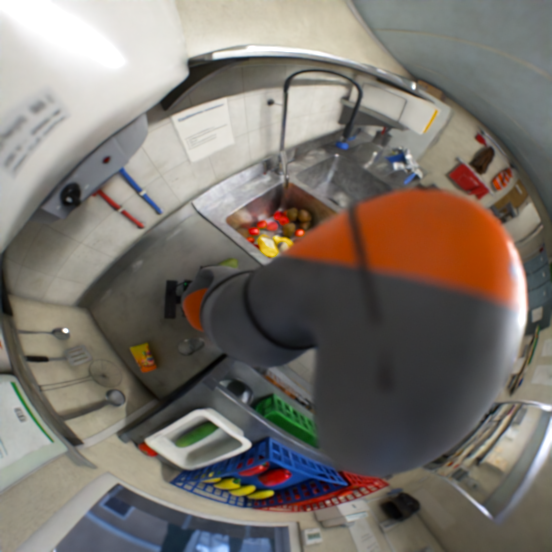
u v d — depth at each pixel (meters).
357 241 0.079
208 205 0.839
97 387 0.435
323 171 1.048
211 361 0.686
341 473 0.304
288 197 1.009
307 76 0.342
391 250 0.065
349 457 0.053
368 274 0.070
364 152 0.889
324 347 0.086
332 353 0.078
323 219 0.962
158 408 0.567
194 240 0.796
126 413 0.441
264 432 0.367
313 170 0.962
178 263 0.773
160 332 0.707
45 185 0.062
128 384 0.591
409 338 0.050
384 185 0.917
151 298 0.737
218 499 0.202
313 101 0.552
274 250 0.965
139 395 0.586
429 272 0.052
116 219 0.541
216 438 0.357
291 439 0.363
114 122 0.075
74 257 0.491
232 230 0.808
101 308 0.722
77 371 0.406
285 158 0.642
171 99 0.224
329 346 0.081
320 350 0.091
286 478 0.270
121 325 0.708
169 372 0.670
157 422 0.362
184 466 0.273
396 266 0.061
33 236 0.262
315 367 0.097
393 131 1.178
